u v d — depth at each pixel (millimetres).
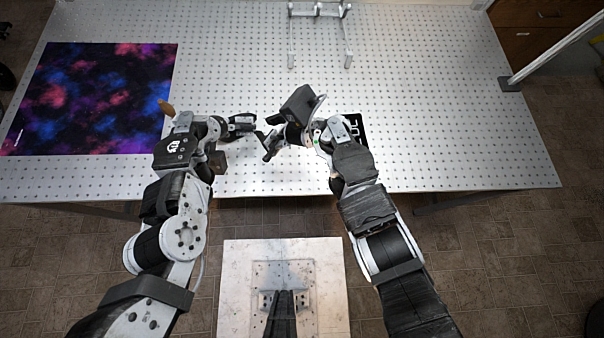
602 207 1454
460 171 660
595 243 1373
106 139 640
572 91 1765
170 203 292
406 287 271
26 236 1235
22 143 624
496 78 785
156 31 786
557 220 1410
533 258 1326
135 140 643
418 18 866
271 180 623
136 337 200
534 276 1293
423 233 1344
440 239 1337
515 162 679
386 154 667
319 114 702
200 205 316
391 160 661
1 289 1148
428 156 671
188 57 751
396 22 853
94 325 190
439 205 1133
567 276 1302
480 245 1336
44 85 688
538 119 1660
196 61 747
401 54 801
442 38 836
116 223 1280
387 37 825
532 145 701
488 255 1319
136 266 271
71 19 781
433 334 204
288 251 833
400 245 294
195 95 703
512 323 1208
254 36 795
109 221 1281
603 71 1794
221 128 482
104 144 635
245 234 1293
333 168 360
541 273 1300
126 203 1110
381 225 320
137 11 808
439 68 787
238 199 1358
